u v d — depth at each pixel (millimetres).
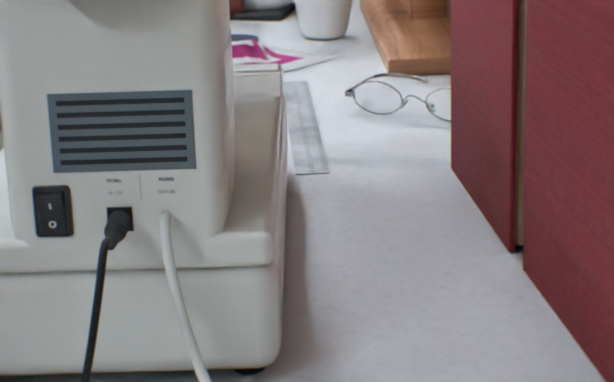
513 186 888
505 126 891
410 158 1115
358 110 1266
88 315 714
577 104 736
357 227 961
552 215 797
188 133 685
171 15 669
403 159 1113
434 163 1100
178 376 742
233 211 735
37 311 714
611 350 705
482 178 969
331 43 1551
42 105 682
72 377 745
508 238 901
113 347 719
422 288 850
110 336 718
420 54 1399
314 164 1104
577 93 735
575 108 740
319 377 736
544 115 801
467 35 991
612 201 689
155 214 698
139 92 679
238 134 881
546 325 791
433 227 956
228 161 722
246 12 1704
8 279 711
